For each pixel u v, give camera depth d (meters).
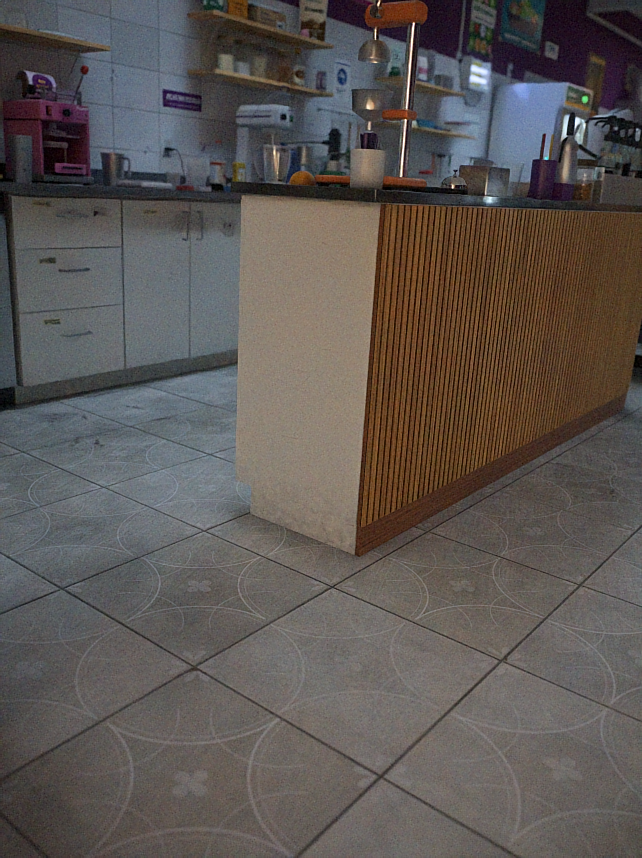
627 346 3.553
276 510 2.255
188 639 1.673
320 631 1.734
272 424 2.191
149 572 1.948
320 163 4.845
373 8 1.934
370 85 5.508
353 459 2.033
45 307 3.200
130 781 1.272
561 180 2.874
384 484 2.100
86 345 3.400
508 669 1.634
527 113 6.703
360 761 1.346
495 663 1.652
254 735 1.395
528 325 2.613
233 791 1.264
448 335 2.188
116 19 3.835
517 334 2.562
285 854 1.150
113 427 3.056
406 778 1.314
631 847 1.199
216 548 2.096
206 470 2.658
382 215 1.825
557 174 2.880
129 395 3.520
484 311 2.335
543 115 6.622
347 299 1.938
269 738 1.389
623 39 8.924
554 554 2.178
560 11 7.536
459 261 2.140
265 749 1.362
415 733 1.423
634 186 3.292
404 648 1.688
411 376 2.079
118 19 3.843
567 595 1.958
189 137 4.356
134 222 3.449
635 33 9.167
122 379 3.683
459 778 1.321
